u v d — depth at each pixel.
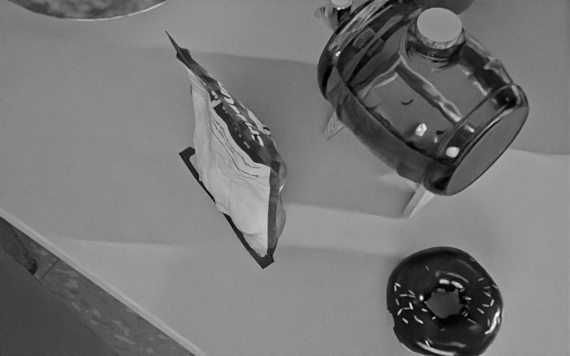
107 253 0.691
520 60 0.773
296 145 0.734
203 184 0.718
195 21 0.788
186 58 0.596
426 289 0.651
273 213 0.644
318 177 0.722
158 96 0.754
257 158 0.564
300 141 0.736
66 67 0.766
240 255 0.691
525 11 0.796
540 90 0.760
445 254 0.659
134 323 1.426
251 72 0.765
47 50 0.773
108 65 0.767
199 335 0.663
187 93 0.755
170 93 0.755
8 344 0.931
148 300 0.675
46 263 1.470
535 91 0.759
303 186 0.718
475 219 0.707
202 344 0.660
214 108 0.582
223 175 0.629
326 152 0.732
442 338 0.631
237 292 0.678
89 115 0.745
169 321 0.668
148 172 0.722
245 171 0.580
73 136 0.736
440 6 0.769
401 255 0.693
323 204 0.711
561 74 0.767
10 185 0.716
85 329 0.944
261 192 0.609
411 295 0.645
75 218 0.704
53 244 0.694
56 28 0.783
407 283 0.650
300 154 0.731
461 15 0.793
